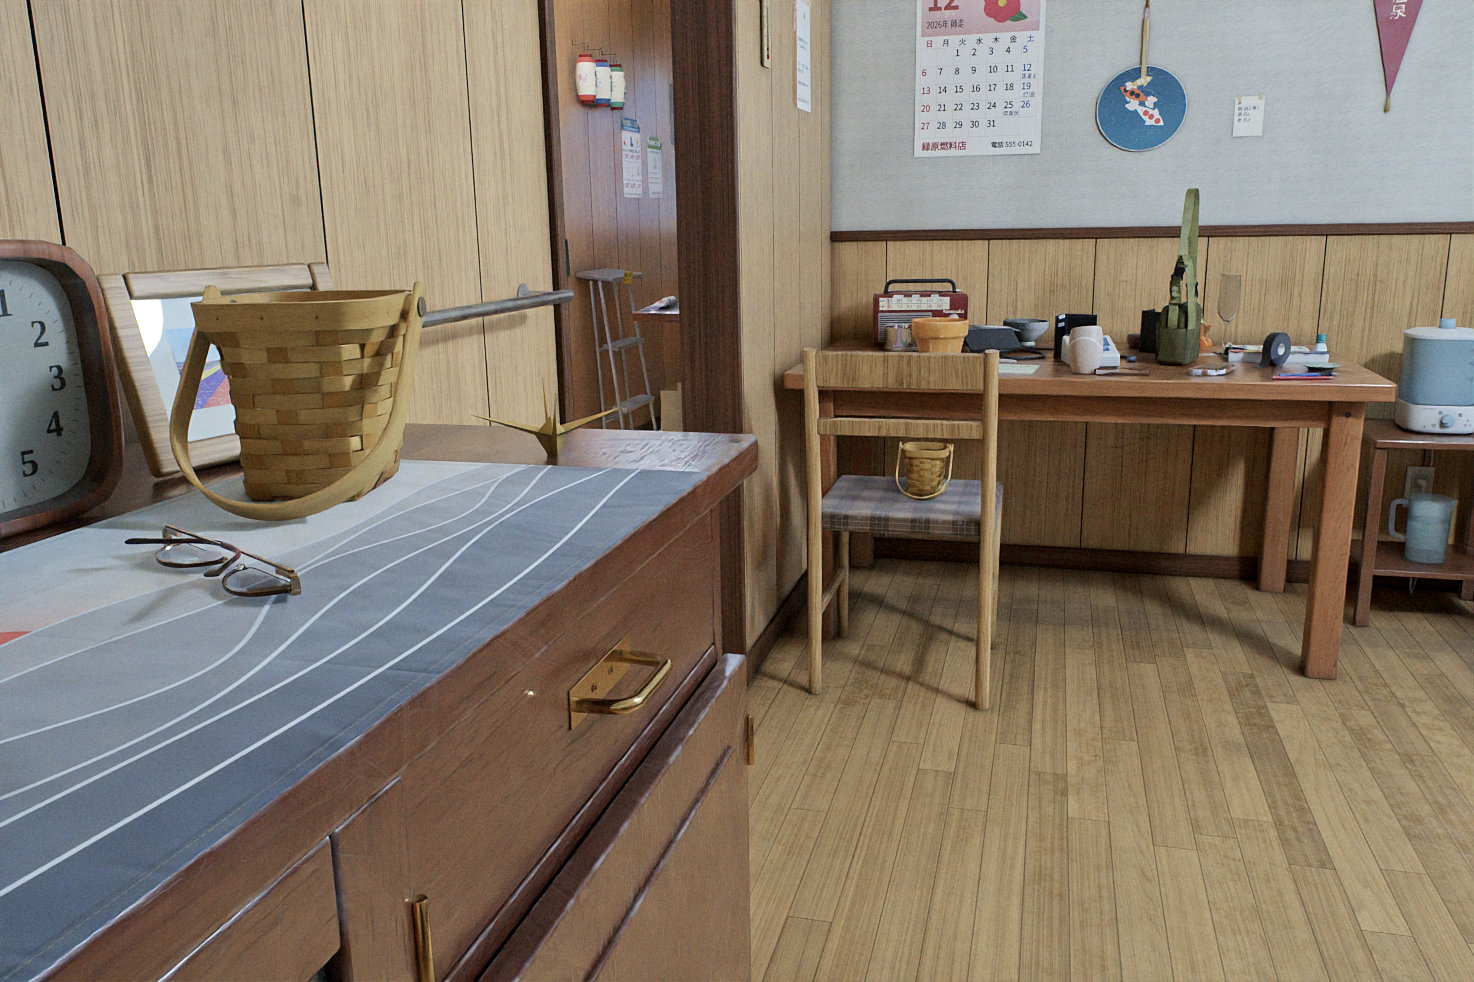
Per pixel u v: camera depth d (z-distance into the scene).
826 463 3.026
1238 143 3.325
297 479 0.675
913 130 3.555
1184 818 2.183
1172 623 3.214
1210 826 2.153
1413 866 2.011
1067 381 2.776
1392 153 3.229
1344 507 2.714
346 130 1.167
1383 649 2.997
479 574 0.539
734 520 2.712
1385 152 3.232
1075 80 3.402
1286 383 2.649
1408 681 2.793
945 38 3.470
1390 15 3.150
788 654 3.038
